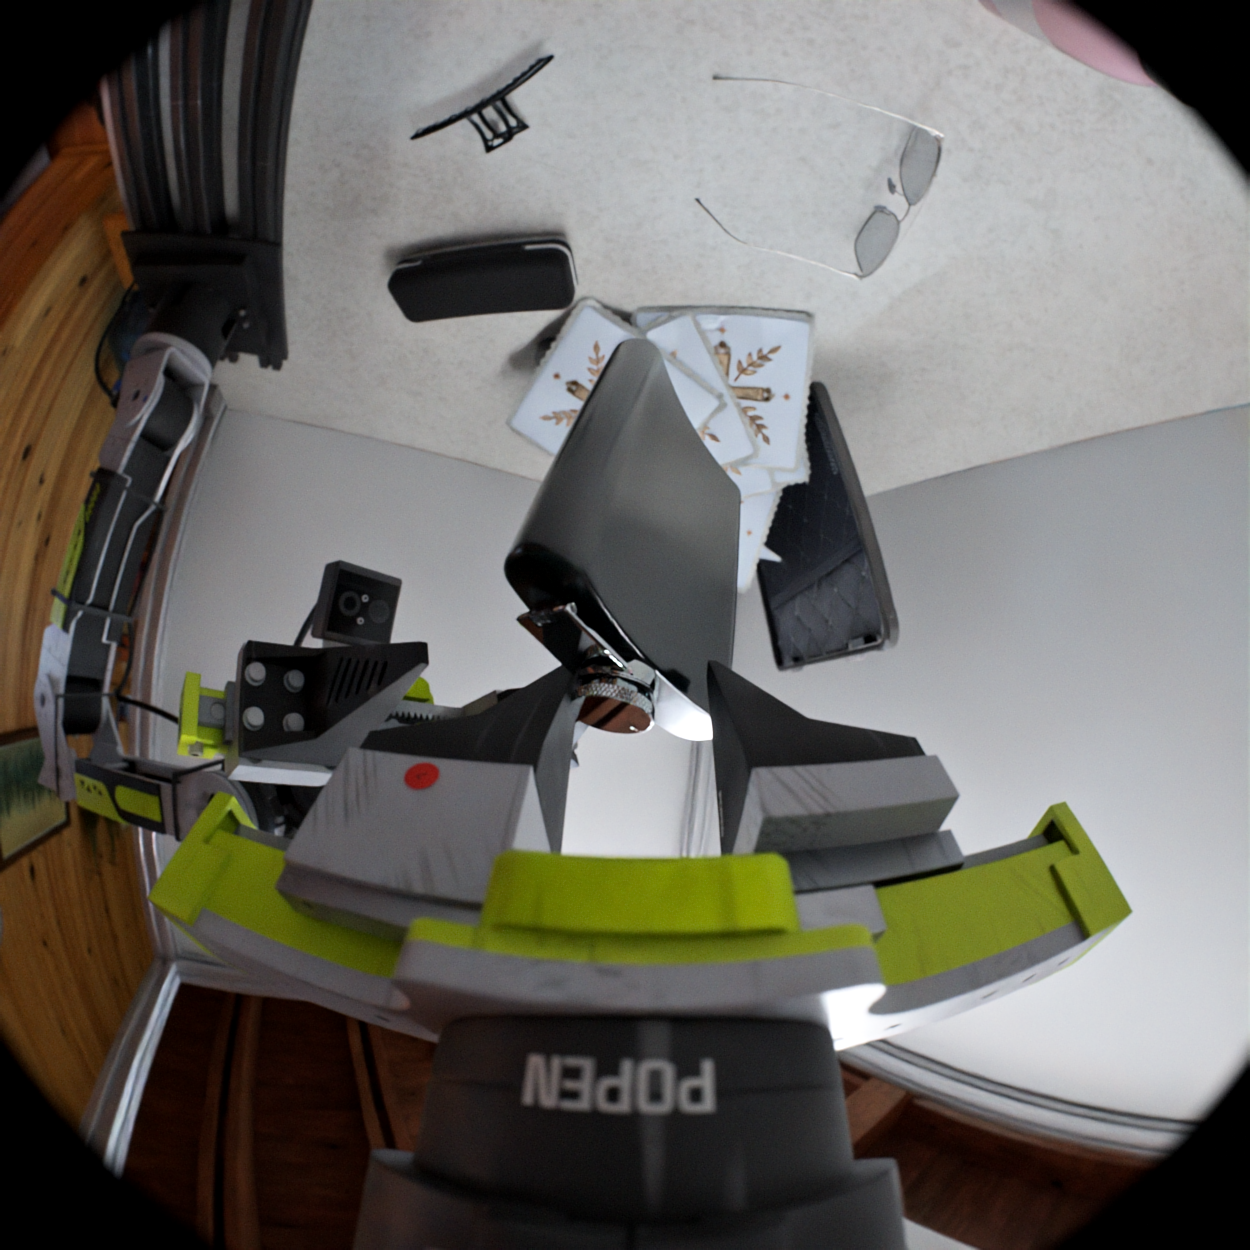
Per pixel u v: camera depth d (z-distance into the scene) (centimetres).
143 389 21.6
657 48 13.6
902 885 6.5
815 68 13.2
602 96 17.4
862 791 7.2
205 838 6.4
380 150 19.6
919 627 61.3
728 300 36.6
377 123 17.1
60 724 17.5
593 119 19.3
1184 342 18.5
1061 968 5.1
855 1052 46.3
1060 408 37.0
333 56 10.4
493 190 25.3
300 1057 99.6
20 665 49.8
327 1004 5.3
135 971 80.9
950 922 5.6
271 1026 109.0
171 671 46.9
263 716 11.0
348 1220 36.9
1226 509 22.9
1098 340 25.3
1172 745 27.7
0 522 37.3
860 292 32.1
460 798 7.2
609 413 12.9
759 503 53.5
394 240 29.2
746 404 43.9
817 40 11.1
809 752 8.4
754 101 16.7
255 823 19.5
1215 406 21.9
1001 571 51.1
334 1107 81.9
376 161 20.6
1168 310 16.9
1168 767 27.5
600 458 11.7
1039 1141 44.4
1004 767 46.5
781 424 44.6
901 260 27.2
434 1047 135.3
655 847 87.7
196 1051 72.4
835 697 72.1
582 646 11.3
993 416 43.3
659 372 16.2
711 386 42.8
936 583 59.7
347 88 13.4
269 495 56.8
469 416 60.3
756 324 37.8
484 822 6.8
